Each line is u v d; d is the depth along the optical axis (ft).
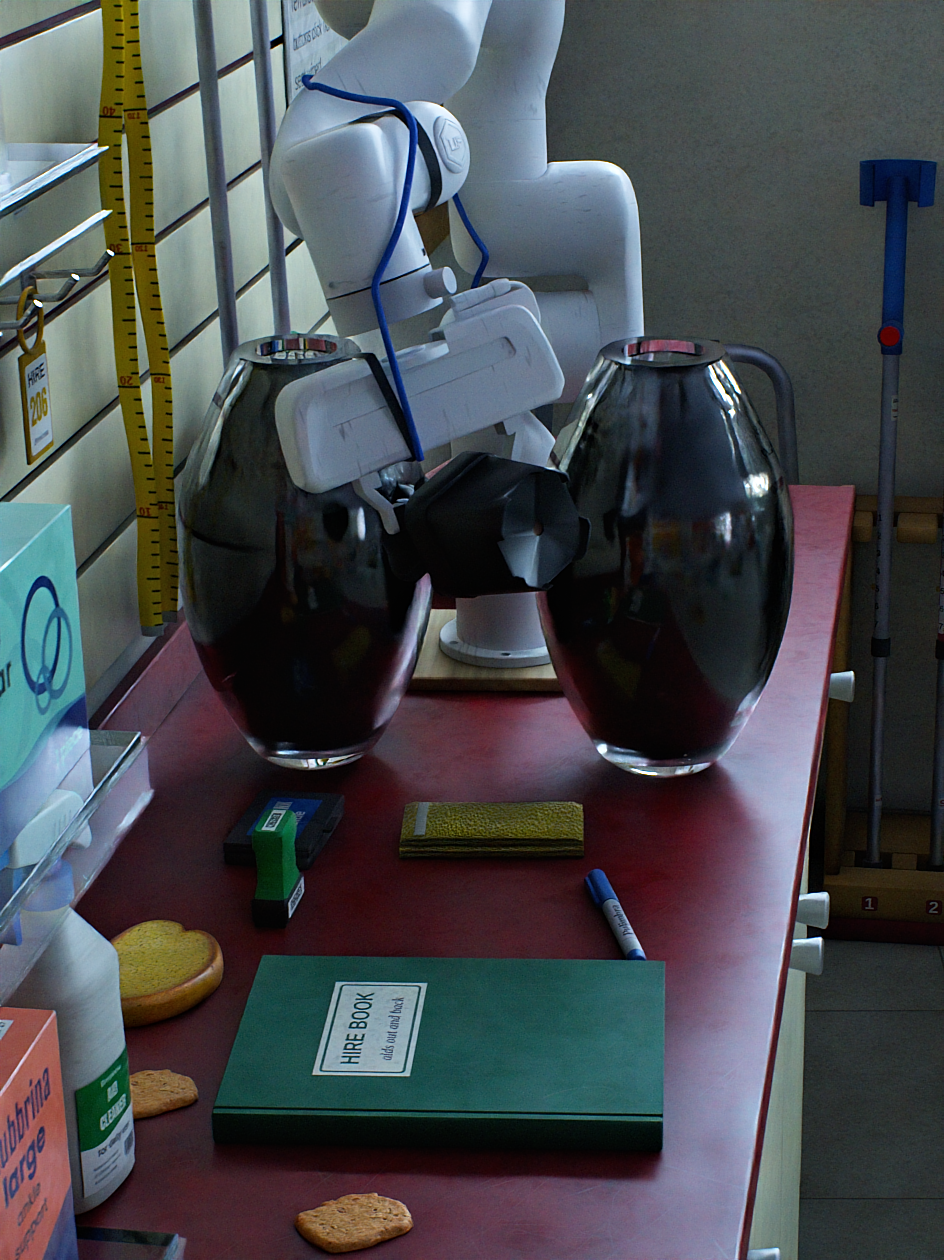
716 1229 4.847
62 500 6.253
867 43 11.407
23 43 5.862
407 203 5.736
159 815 6.638
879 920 11.922
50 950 4.783
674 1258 4.762
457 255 7.214
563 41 11.637
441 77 6.319
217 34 7.381
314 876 6.286
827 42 11.436
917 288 11.750
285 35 8.087
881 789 12.042
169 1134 5.202
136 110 6.256
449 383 5.871
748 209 11.758
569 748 6.983
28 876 3.606
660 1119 5.086
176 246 7.080
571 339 7.171
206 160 7.000
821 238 11.746
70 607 3.911
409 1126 5.120
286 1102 5.178
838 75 11.478
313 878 6.276
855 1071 10.884
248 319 7.837
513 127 7.069
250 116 7.762
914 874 11.979
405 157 5.799
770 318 11.917
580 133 11.770
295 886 6.085
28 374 5.708
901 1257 9.622
